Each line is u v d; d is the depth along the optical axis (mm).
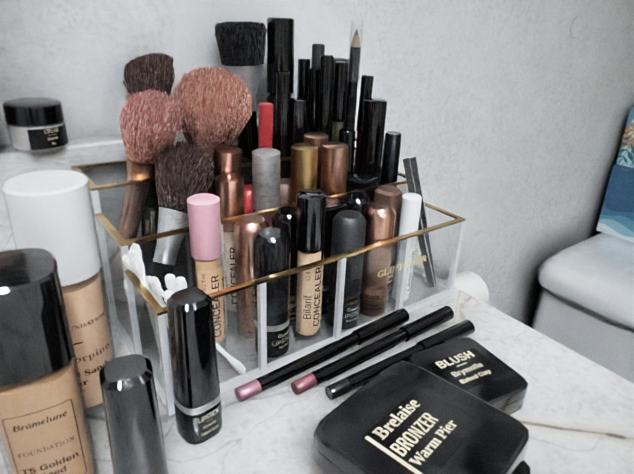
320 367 287
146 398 167
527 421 255
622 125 815
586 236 889
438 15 487
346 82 363
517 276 785
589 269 726
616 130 809
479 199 644
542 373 290
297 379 266
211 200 253
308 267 269
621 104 786
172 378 226
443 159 571
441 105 536
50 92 314
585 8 632
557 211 787
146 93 276
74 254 212
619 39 711
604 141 797
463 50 526
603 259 755
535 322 802
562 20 612
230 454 229
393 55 471
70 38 310
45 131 292
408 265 321
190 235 260
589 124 748
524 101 626
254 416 251
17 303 161
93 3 311
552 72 640
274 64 351
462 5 501
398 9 455
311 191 272
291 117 350
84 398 241
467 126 576
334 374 275
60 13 302
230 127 296
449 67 522
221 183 284
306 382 265
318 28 412
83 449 199
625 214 819
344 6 420
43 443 186
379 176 383
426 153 550
